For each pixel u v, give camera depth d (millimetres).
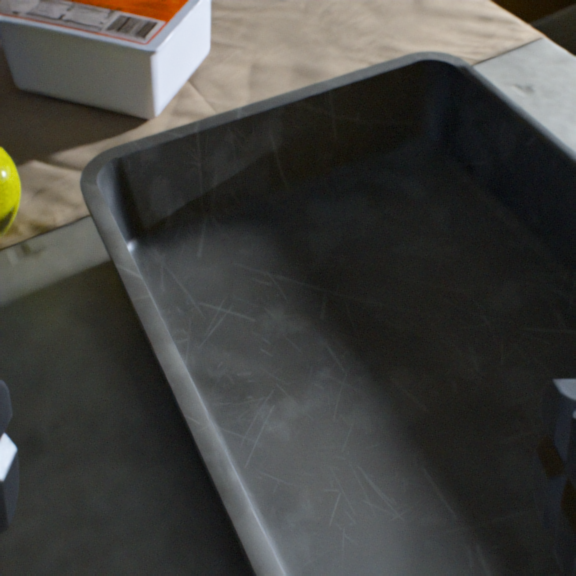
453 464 354
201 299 427
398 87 495
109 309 429
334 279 435
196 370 394
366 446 362
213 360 398
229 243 457
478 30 623
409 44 610
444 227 462
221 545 335
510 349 399
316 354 399
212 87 575
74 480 358
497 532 332
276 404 379
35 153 525
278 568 271
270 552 275
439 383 385
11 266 454
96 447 370
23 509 349
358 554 326
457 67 487
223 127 453
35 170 512
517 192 457
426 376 388
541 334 405
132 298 359
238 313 419
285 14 647
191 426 311
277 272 440
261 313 419
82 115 554
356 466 355
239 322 415
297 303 423
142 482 356
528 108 551
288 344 404
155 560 331
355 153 500
